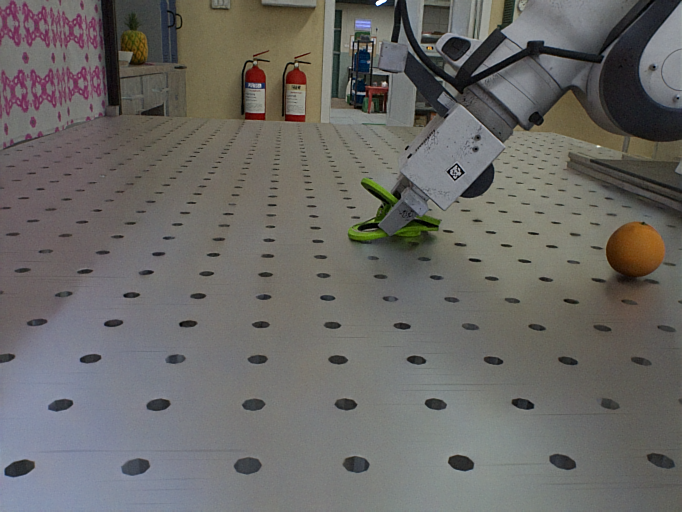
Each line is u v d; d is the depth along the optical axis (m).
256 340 0.397
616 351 0.407
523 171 1.104
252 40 4.148
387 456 0.287
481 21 4.221
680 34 0.450
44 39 1.231
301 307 0.453
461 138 0.578
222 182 0.877
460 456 0.291
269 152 1.172
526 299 0.491
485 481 0.273
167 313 0.431
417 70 0.585
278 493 0.259
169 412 0.313
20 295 0.448
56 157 1.006
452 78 0.585
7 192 0.754
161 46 3.592
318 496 0.258
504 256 0.600
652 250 0.529
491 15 4.221
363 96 12.878
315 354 0.382
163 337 0.394
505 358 0.390
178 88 3.120
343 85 14.907
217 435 0.296
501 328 0.434
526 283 0.528
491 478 0.275
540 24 0.548
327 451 0.288
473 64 0.574
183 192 0.803
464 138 0.578
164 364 0.360
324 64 4.228
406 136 1.539
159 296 0.460
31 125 1.192
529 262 0.591
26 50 1.160
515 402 0.344
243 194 0.809
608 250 0.554
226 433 0.298
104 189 0.797
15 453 0.276
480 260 0.586
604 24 0.537
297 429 0.304
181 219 0.673
